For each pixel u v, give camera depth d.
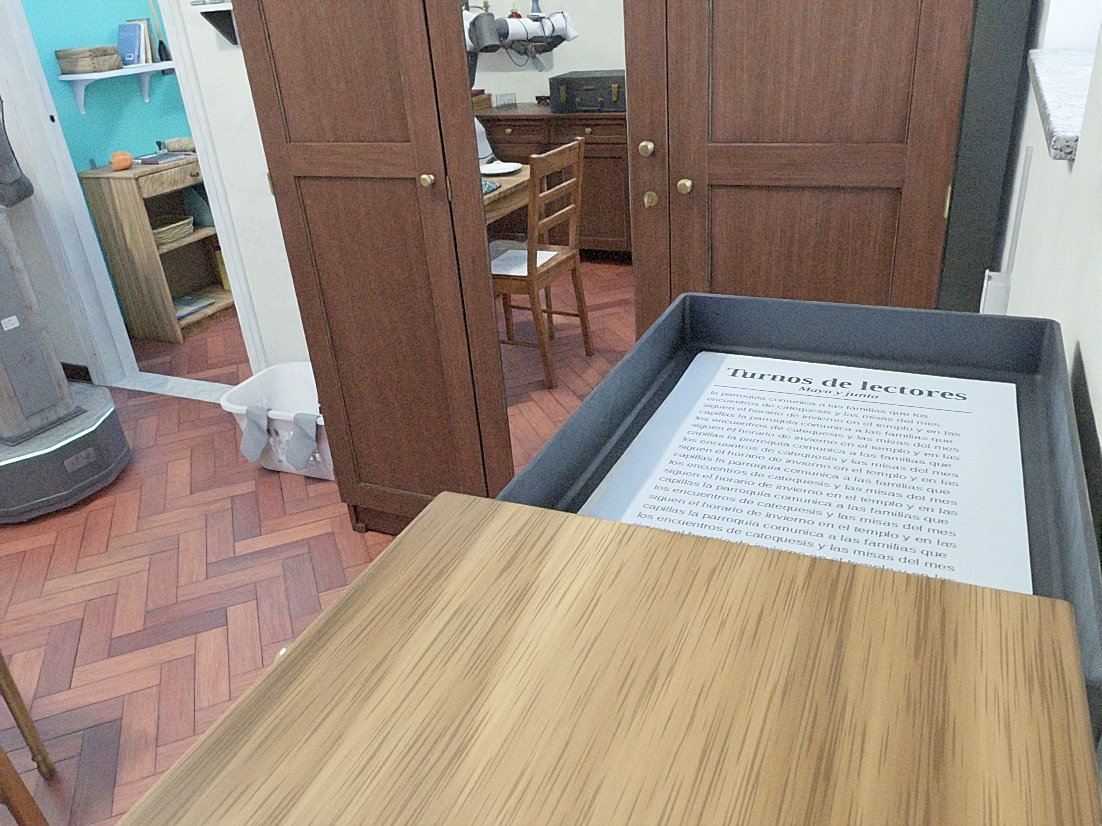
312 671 0.230
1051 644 0.219
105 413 2.827
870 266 1.585
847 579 0.248
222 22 2.588
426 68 1.769
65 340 3.675
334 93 1.896
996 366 0.574
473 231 1.894
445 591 0.257
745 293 1.707
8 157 2.807
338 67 1.863
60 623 2.255
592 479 0.494
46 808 1.728
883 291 1.595
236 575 2.388
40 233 3.435
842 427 0.522
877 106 1.464
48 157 3.309
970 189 1.994
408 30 1.749
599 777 0.193
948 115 1.419
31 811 1.523
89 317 3.552
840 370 0.594
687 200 1.664
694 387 0.587
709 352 0.642
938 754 0.192
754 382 0.587
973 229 2.029
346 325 2.181
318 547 2.481
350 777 0.198
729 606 0.241
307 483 2.814
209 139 2.847
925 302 1.564
